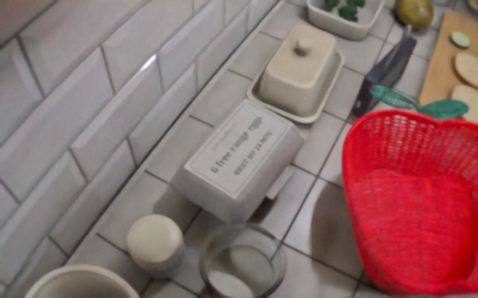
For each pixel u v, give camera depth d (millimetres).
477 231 518
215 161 488
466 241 509
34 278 422
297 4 770
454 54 695
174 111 579
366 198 543
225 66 666
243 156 493
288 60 597
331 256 503
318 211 536
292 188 554
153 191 544
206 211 531
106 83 406
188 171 481
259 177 482
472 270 483
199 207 534
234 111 529
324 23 715
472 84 638
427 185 556
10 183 333
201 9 518
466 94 621
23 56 288
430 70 666
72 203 446
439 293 449
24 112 314
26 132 326
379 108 636
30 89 309
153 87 495
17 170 334
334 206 541
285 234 518
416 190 549
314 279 486
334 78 644
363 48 710
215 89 643
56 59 321
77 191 441
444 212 533
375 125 522
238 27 647
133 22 399
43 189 381
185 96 589
